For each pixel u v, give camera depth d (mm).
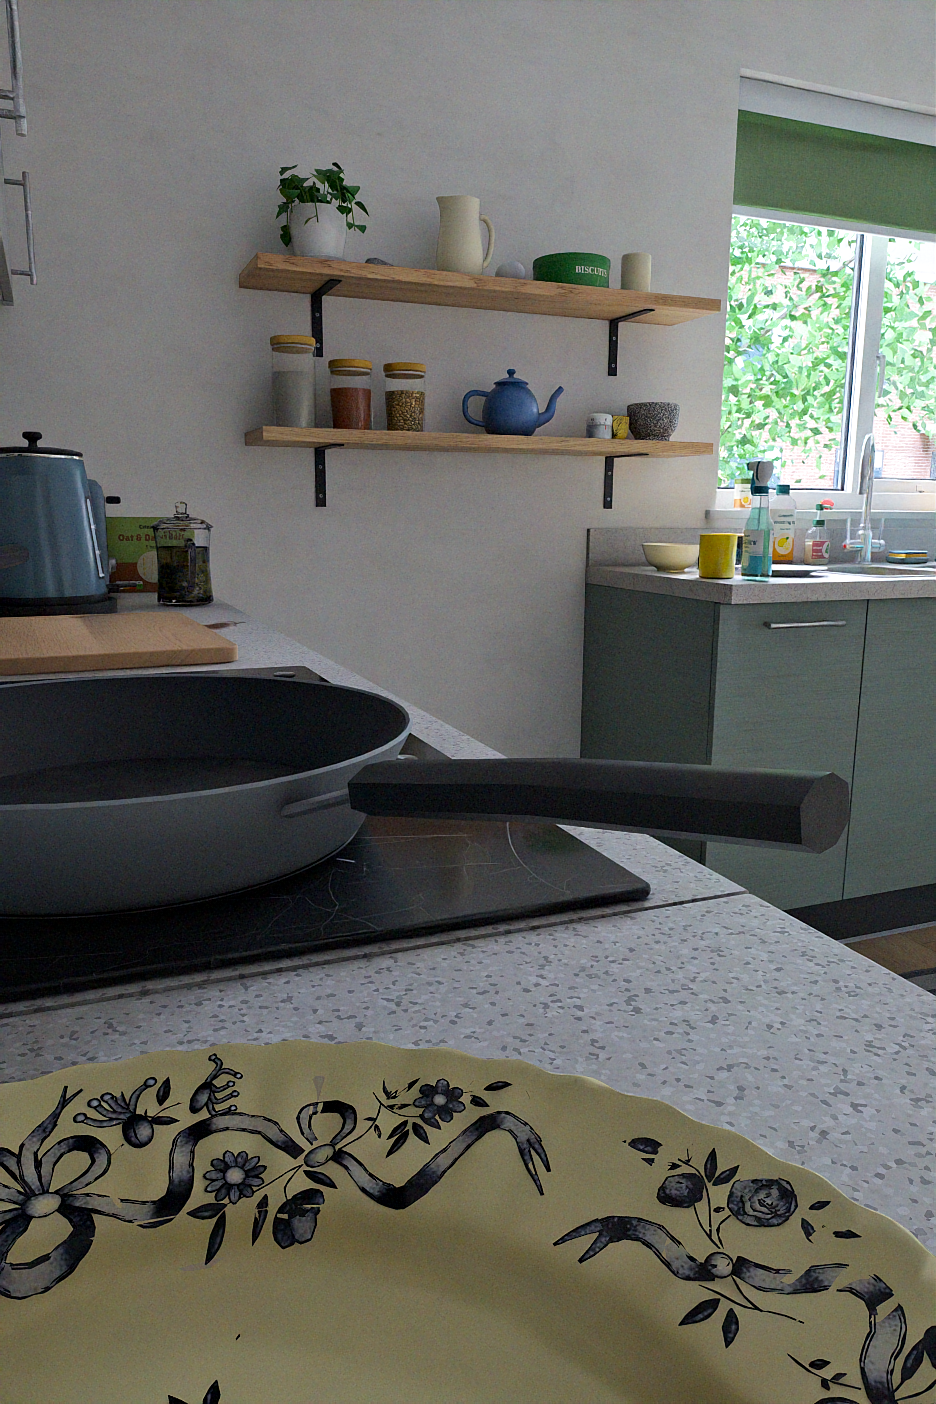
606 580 2499
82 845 330
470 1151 204
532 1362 167
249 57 2076
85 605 1297
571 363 2475
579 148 2381
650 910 376
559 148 2363
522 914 365
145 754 552
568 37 2322
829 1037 286
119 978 313
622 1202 189
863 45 2622
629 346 2527
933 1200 218
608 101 2387
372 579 2384
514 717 2597
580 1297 174
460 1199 193
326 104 2150
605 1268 177
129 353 2093
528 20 2280
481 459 2432
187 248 2098
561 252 2412
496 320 2382
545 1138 205
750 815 224
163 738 556
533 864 408
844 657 2231
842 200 2775
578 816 257
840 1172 228
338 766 371
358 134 2186
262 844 365
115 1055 274
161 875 348
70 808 319
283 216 2158
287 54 2102
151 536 1730
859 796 2326
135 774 518
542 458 2493
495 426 2283
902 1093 259
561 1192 193
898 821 2388
